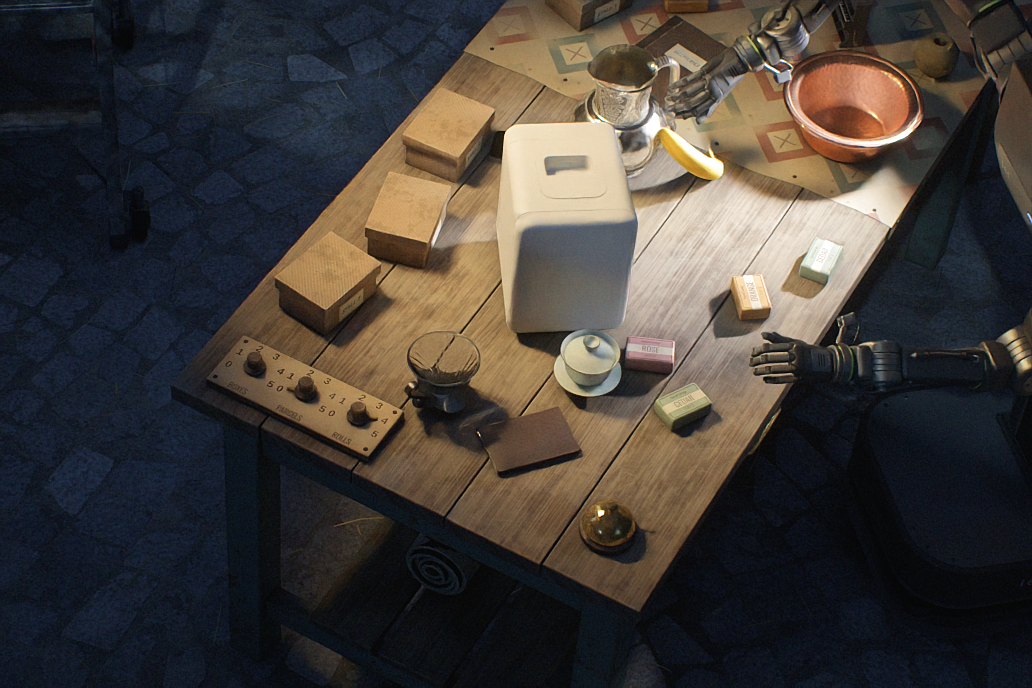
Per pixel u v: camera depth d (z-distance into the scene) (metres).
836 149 4.307
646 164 4.238
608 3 4.538
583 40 4.522
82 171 5.314
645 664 4.557
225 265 5.155
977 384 3.996
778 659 4.586
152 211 5.246
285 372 3.923
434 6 5.746
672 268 4.154
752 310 4.068
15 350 4.966
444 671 4.276
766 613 4.652
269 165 5.363
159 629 4.541
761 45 4.098
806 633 4.628
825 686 4.551
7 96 5.450
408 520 3.973
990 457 4.617
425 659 4.290
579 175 3.900
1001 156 4.066
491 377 3.966
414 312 4.049
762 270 4.165
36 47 5.562
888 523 4.539
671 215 4.238
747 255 4.186
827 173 4.330
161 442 4.830
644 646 4.583
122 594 4.584
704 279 4.142
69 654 4.490
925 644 4.629
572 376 3.919
